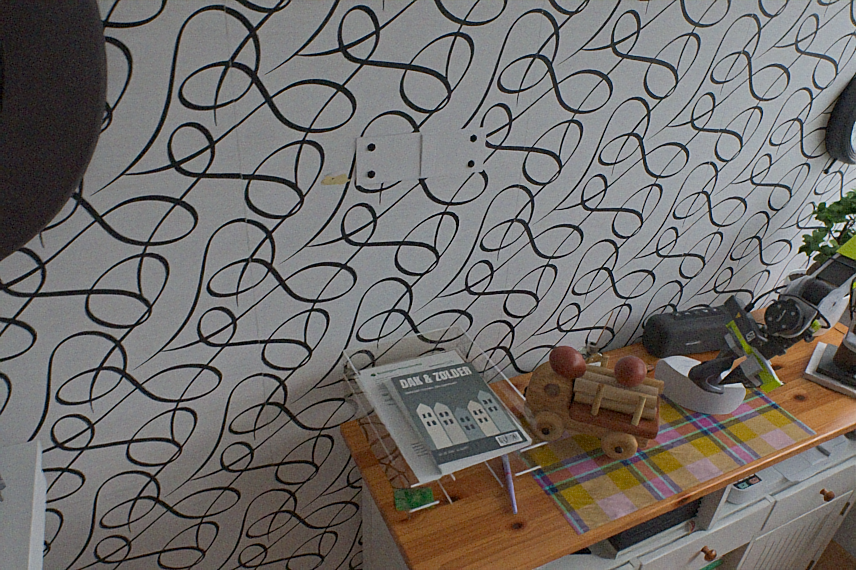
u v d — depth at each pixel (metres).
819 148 1.597
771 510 1.486
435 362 1.263
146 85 0.848
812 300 1.158
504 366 1.471
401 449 1.050
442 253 1.222
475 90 1.076
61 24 0.736
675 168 1.394
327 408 1.291
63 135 0.795
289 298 1.119
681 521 1.364
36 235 0.880
